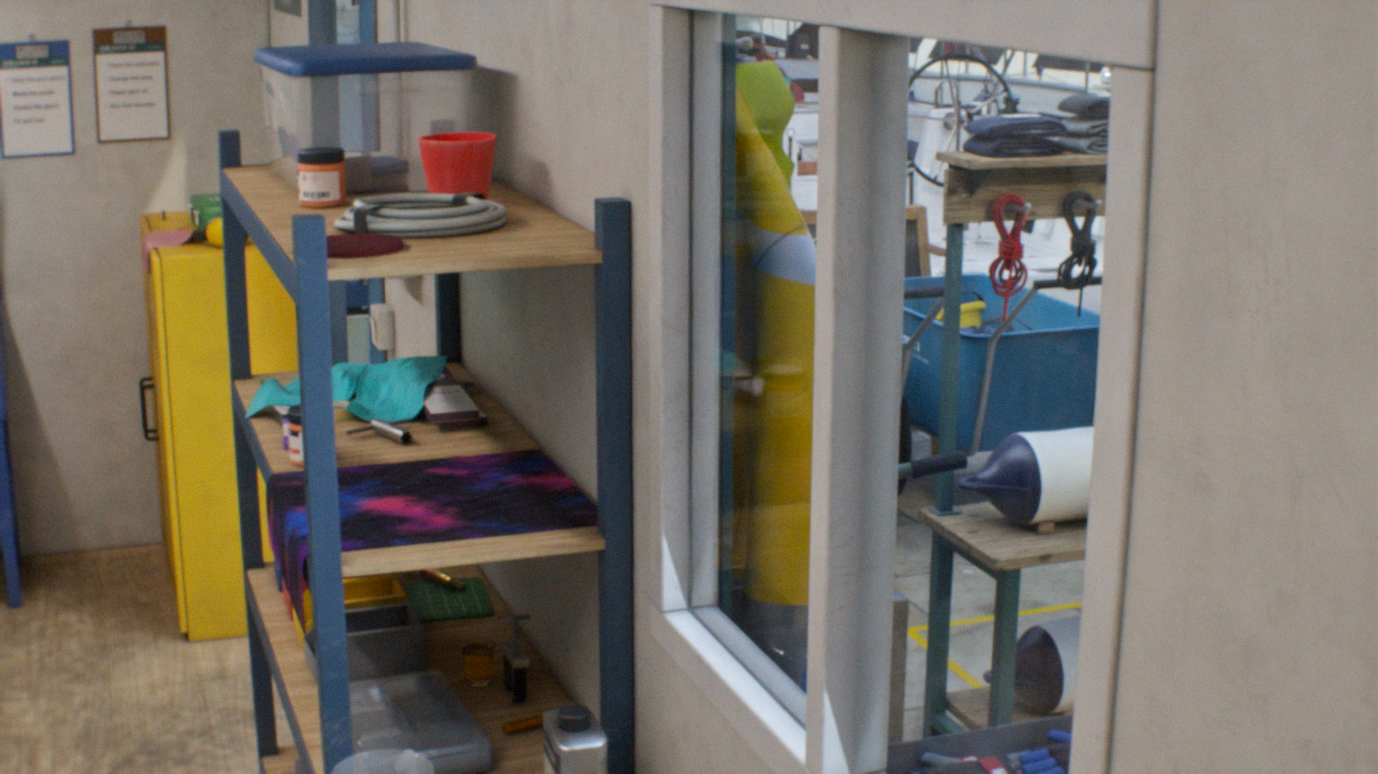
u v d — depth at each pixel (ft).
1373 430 3.093
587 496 7.942
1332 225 3.156
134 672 15.775
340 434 8.898
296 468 8.333
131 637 16.572
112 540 18.978
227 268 9.813
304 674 8.792
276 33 17.780
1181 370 3.654
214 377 16.003
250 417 9.209
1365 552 3.135
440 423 8.956
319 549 6.991
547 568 8.844
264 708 10.466
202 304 15.817
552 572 8.756
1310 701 3.312
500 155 9.094
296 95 16.579
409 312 11.829
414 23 10.974
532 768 7.821
